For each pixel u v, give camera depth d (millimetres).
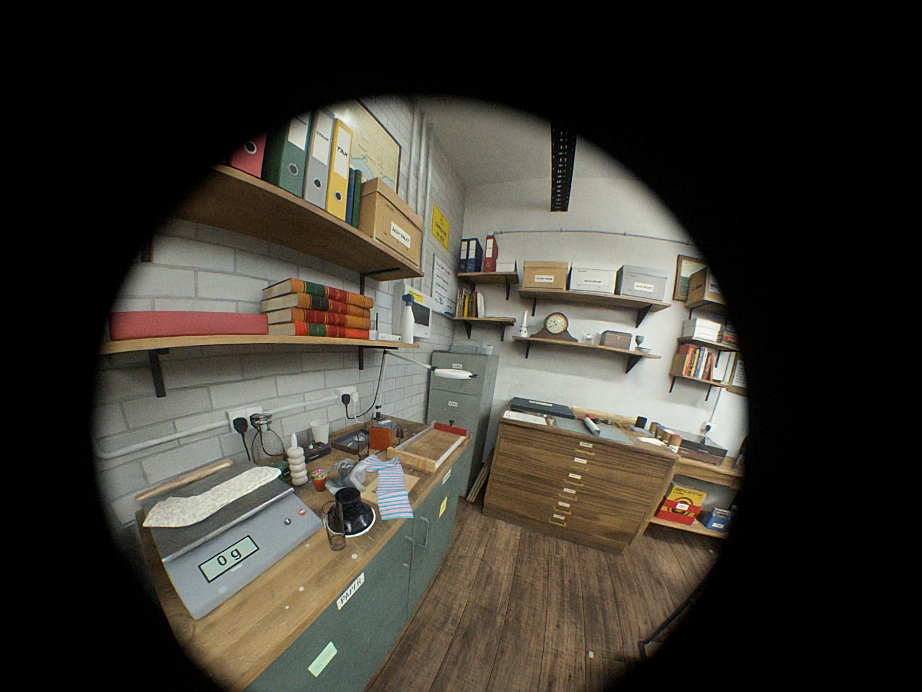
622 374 1670
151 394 443
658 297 1213
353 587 454
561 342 1640
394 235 776
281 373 798
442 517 1048
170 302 432
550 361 1947
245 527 394
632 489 1214
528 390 2115
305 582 364
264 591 330
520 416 1581
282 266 685
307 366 895
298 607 317
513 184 1605
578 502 1414
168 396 484
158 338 288
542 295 1706
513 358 2103
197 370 542
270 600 317
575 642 856
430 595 1157
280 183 372
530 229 1671
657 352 1478
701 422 1395
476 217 1860
